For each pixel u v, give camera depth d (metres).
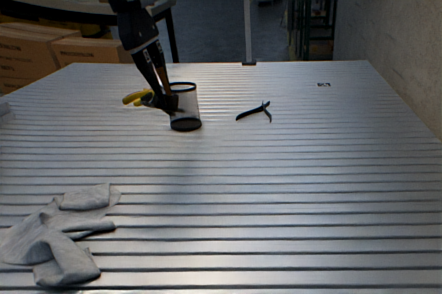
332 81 1.334
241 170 0.792
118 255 0.579
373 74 1.400
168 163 0.823
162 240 0.607
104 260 0.560
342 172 0.776
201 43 6.545
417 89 1.331
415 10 1.379
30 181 0.763
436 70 1.177
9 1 2.202
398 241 0.585
